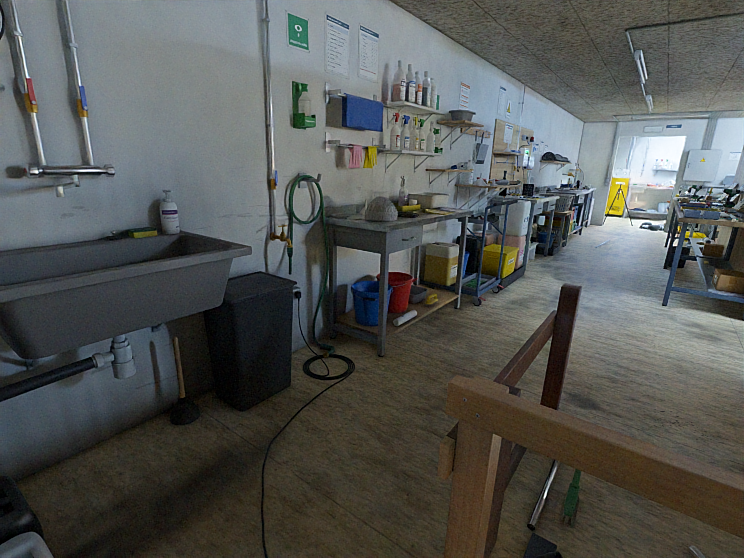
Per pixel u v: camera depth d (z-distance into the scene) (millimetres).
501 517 1401
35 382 1279
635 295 4005
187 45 1682
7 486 1009
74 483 1488
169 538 1285
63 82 1369
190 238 1693
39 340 1072
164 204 1668
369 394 2137
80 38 1383
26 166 1281
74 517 1347
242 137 1984
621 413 2029
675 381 2357
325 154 2481
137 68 1546
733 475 565
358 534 1321
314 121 2234
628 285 4355
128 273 1164
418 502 1456
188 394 2019
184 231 1777
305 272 2542
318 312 2723
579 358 2617
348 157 2662
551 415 696
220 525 1338
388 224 2306
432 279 3744
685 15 2756
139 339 1762
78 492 1449
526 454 1718
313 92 2302
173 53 1643
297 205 2374
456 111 3478
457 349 2698
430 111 3070
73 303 1104
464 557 924
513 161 5019
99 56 1439
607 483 1567
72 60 1356
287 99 2162
